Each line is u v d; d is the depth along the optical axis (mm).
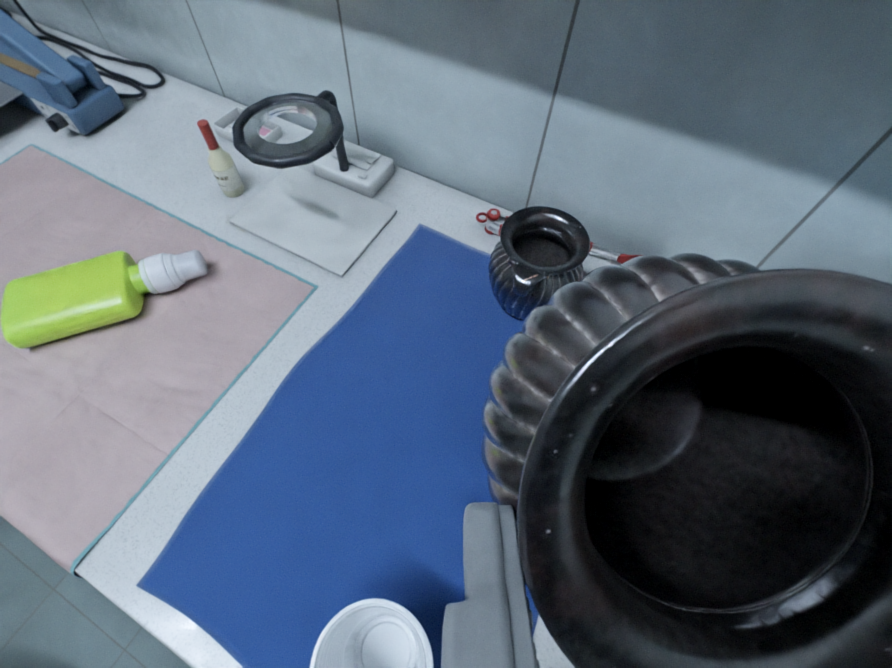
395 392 454
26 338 456
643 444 164
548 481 77
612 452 165
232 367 469
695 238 483
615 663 80
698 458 155
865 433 89
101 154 634
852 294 70
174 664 1063
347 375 463
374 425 437
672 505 150
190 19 615
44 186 601
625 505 155
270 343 484
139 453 424
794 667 82
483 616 75
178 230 563
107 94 643
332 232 555
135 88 706
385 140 603
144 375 464
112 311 469
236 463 417
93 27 742
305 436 431
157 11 636
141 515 398
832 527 112
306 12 514
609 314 97
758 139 383
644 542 142
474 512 98
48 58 601
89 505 401
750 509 134
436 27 451
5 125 665
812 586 92
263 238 553
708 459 152
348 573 374
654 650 83
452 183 601
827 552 108
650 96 400
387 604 276
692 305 72
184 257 499
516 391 104
